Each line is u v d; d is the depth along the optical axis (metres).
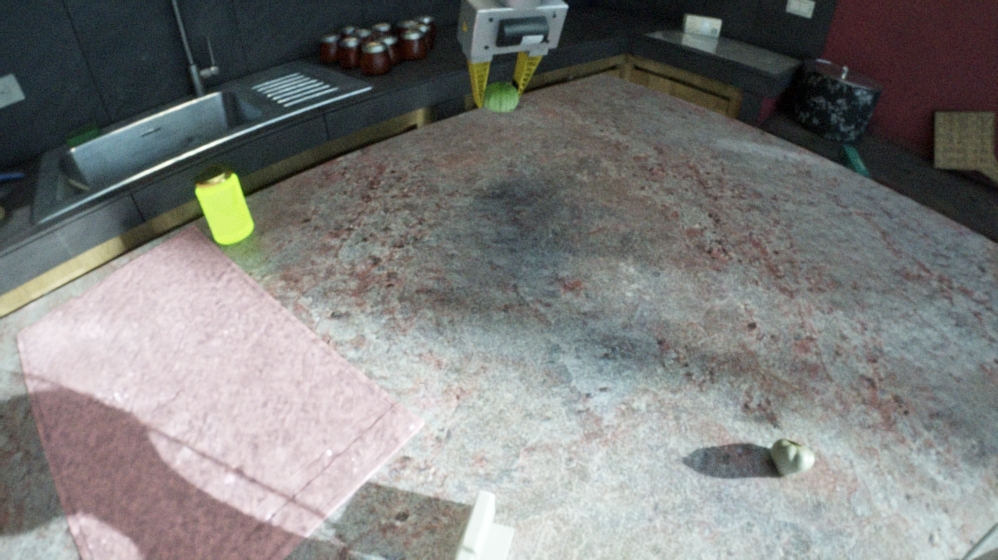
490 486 0.418
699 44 1.631
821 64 1.472
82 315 0.559
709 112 1.213
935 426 0.440
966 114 1.266
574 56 1.485
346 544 0.366
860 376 0.507
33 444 0.395
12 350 0.499
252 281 0.628
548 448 0.451
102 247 0.734
